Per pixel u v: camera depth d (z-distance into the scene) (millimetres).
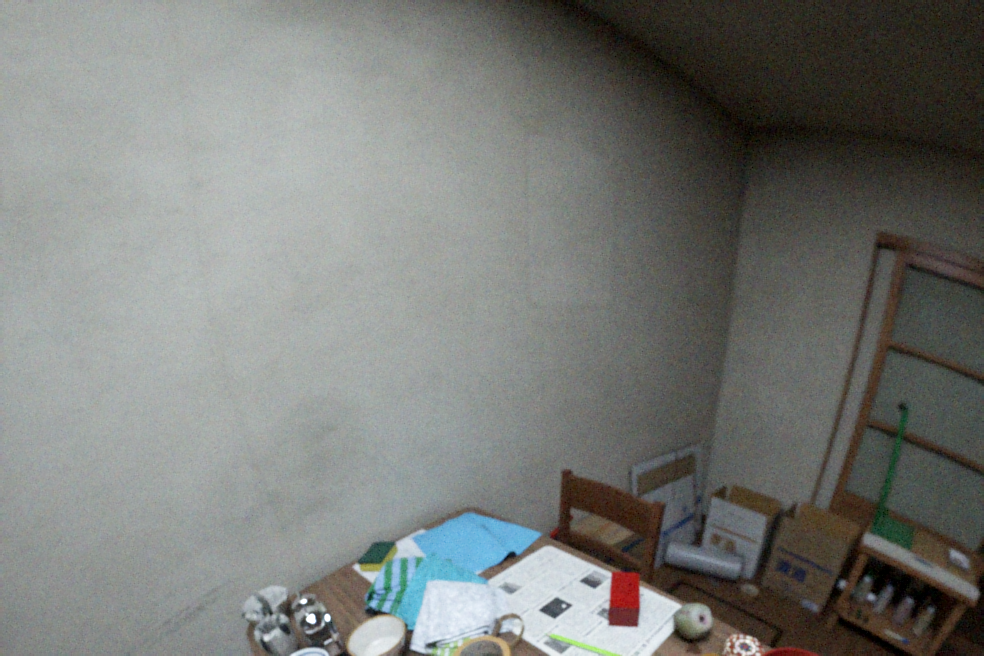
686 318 1498
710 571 2117
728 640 737
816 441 1863
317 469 784
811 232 1181
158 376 384
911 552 1503
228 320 437
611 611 764
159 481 491
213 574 682
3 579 236
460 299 802
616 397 1467
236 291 412
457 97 372
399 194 505
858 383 1539
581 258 965
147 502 486
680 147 843
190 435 504
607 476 1695
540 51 340
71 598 395
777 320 1589
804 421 1841
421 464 1008
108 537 435
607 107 586
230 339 465
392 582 783
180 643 665
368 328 684
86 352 230
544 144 604
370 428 837
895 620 1757
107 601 475
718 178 1060
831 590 1906
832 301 1362
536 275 906
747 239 1378
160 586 579
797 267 1345
